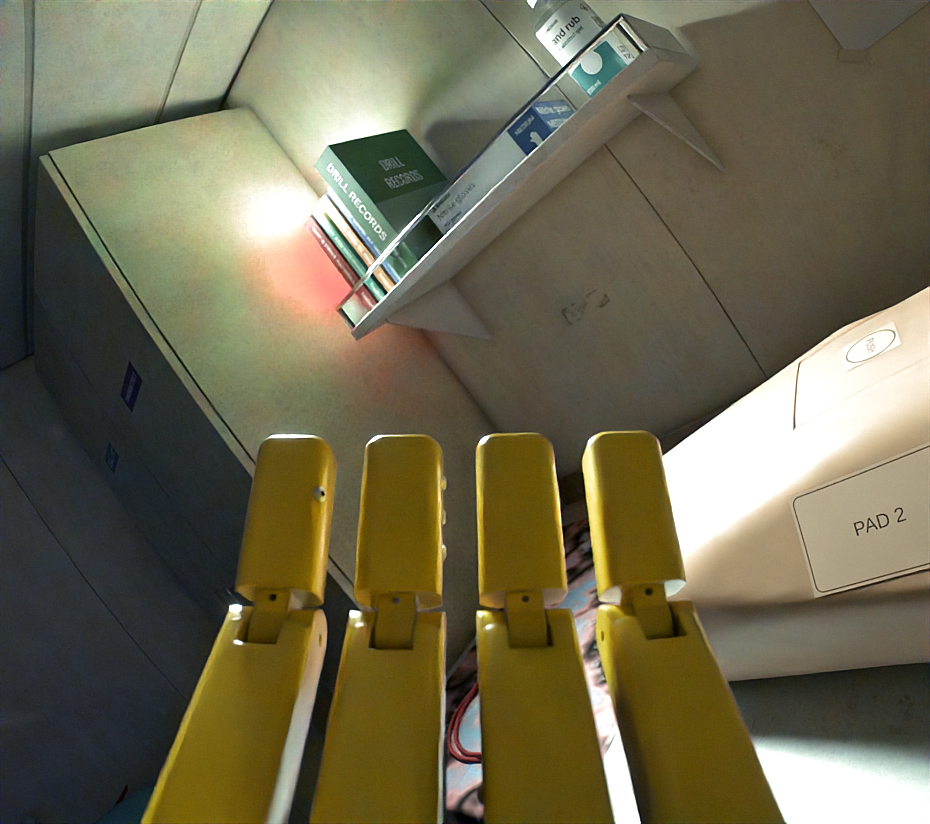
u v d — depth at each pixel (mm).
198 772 56
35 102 787
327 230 966
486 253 1025
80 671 1271
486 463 97
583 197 874
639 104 587
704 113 709
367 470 97
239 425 872
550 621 81
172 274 893
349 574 887
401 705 67
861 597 312
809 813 309
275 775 59
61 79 787
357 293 1000
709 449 503
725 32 636
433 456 98
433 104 928
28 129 829
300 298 1041
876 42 546
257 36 1044
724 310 839
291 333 999
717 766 56
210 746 59
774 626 368
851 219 664
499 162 731
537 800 55
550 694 69
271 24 1011
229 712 64
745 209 744
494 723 65
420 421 1102
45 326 1170
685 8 646
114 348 950
